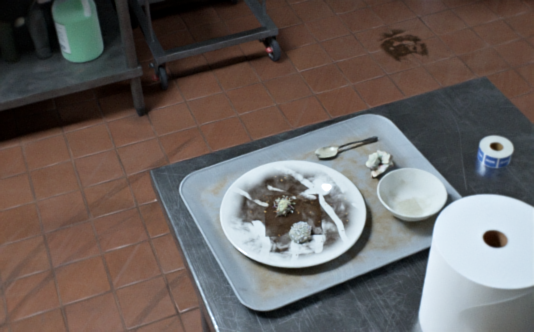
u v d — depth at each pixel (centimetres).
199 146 293.7
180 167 153.6
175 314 239.1
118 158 290.5
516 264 108.7
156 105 312.1
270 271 133.9
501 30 341.8
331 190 145.6
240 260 135.8
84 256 256.8
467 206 116.8
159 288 246.2
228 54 335.4
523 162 151.6
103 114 309.3
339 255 133.5
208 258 136.8
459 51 331.7
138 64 292.1
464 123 160.4
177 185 150.1
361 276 132.9
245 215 142.2
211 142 294.9
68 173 285.5
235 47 338.9
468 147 155.1
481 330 111.4
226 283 132.7
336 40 340.3
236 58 333.1
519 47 332.3
